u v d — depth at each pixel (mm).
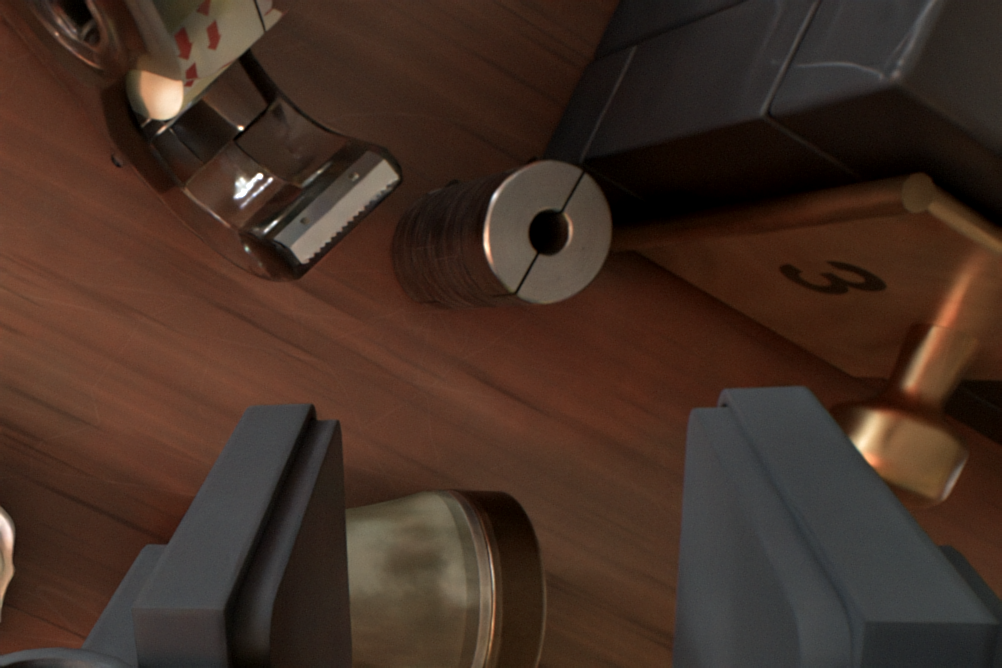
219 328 249
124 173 241
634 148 223
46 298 242
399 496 262
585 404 266
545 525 269
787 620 60
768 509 70
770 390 85
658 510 274
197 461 253
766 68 195
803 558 63
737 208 217
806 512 66
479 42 250
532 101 254
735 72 203
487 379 261
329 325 253
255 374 252
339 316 253
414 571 224
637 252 256
